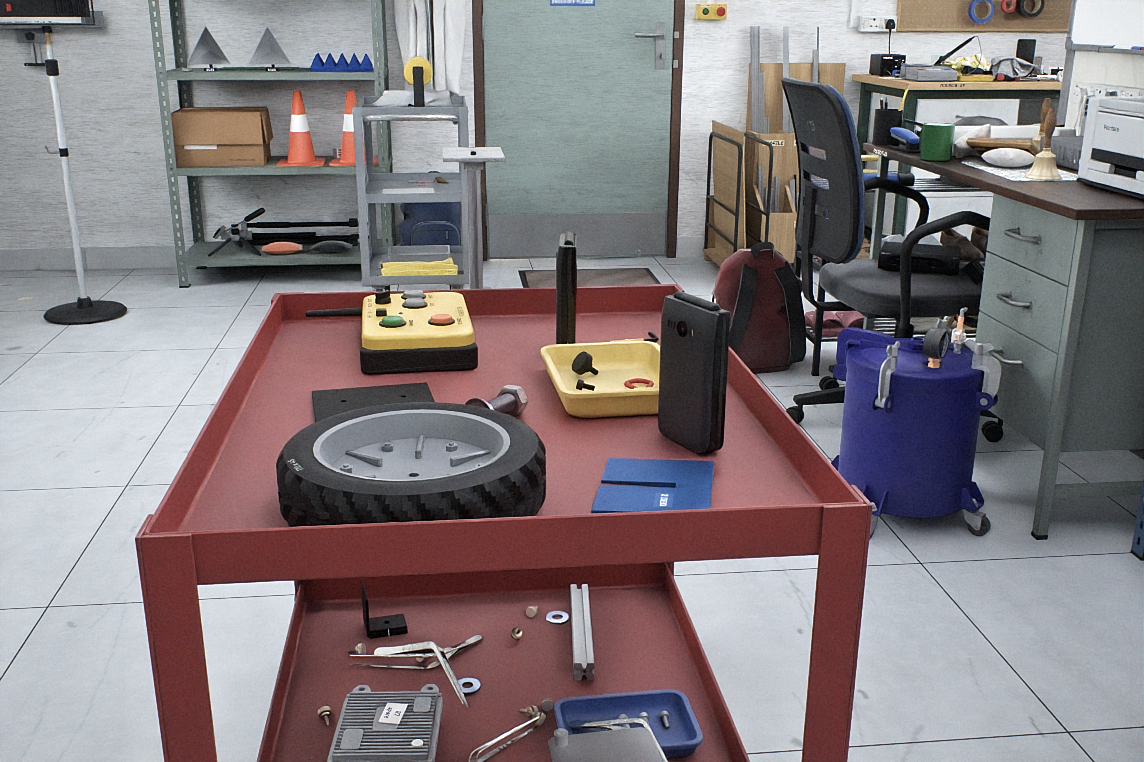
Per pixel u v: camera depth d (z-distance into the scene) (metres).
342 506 0.645
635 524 0.651
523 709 1.047
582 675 1.113
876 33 5.164
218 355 3.843
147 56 4.849
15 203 4.980
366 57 4.622
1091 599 2.273
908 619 2.195
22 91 4.838
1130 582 2.341
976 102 4.679
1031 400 2.533
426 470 0.730
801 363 3.785
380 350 0.985
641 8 5.016
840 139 2.777
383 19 4.892
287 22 4.868
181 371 3.673
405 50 4.894
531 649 1.169
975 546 2.496
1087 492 2.502
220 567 0.631
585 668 1.111
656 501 0.728
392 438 0.768
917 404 2.424
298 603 1.207
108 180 4.993
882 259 3.098
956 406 2.431
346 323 1.151
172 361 3.776
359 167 3.972
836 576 0.674
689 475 0.768
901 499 2.498
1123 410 2.476
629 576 1.293
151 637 0.637
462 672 1.127
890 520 2.621
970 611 2.225
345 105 4.731
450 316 1.025
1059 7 5.205
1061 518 2.636
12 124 4.875
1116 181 2.438
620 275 4.992
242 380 0.922
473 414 0.766
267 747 0.985
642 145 5.210
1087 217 2.263
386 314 1.045
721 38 5.094
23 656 2.056
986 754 1.797
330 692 1.094
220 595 2.273
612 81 5.103
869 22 5.108
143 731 1.845
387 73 4.927
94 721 1.870
